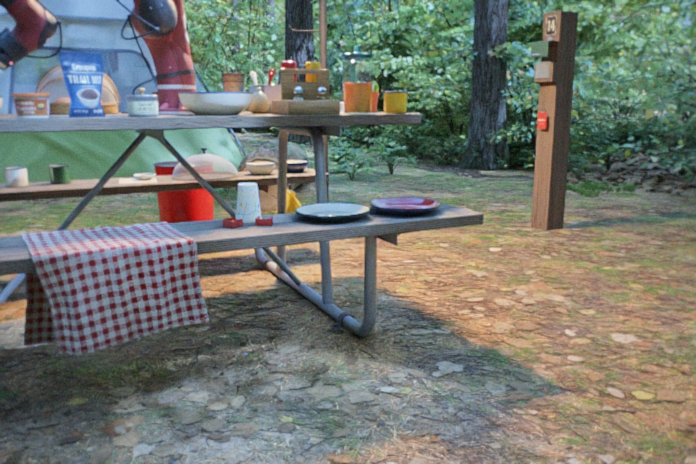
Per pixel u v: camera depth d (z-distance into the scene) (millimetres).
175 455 1446
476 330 2231
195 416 1624
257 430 1554
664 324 2281
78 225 4089
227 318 2354
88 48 5911
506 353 2025
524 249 3426
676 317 2356
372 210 2097
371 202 2087
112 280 1567
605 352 2028
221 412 1643
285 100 2137
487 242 3587
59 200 5105
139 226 1798
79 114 1886
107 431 1551
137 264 1585
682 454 1448
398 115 2287
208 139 6323
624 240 3634
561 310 2434
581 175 6383
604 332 2204
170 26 2064
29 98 1807
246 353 2024
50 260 1492
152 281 1602
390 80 10743
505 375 1866
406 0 15074
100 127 1862
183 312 1666
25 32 1957
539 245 3513
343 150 7103
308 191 5580
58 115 2132
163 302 1618
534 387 1780
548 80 3713
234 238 1690
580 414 1634
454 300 2561
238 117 2034
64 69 1850
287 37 11110
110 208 4725
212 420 1602
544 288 2716
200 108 2037
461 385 1800
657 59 10351
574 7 8244
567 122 3807
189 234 1729
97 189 2218
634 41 9318
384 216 1990
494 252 3355
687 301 2544
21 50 1976
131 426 1575
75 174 5536
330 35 14553
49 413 1644
